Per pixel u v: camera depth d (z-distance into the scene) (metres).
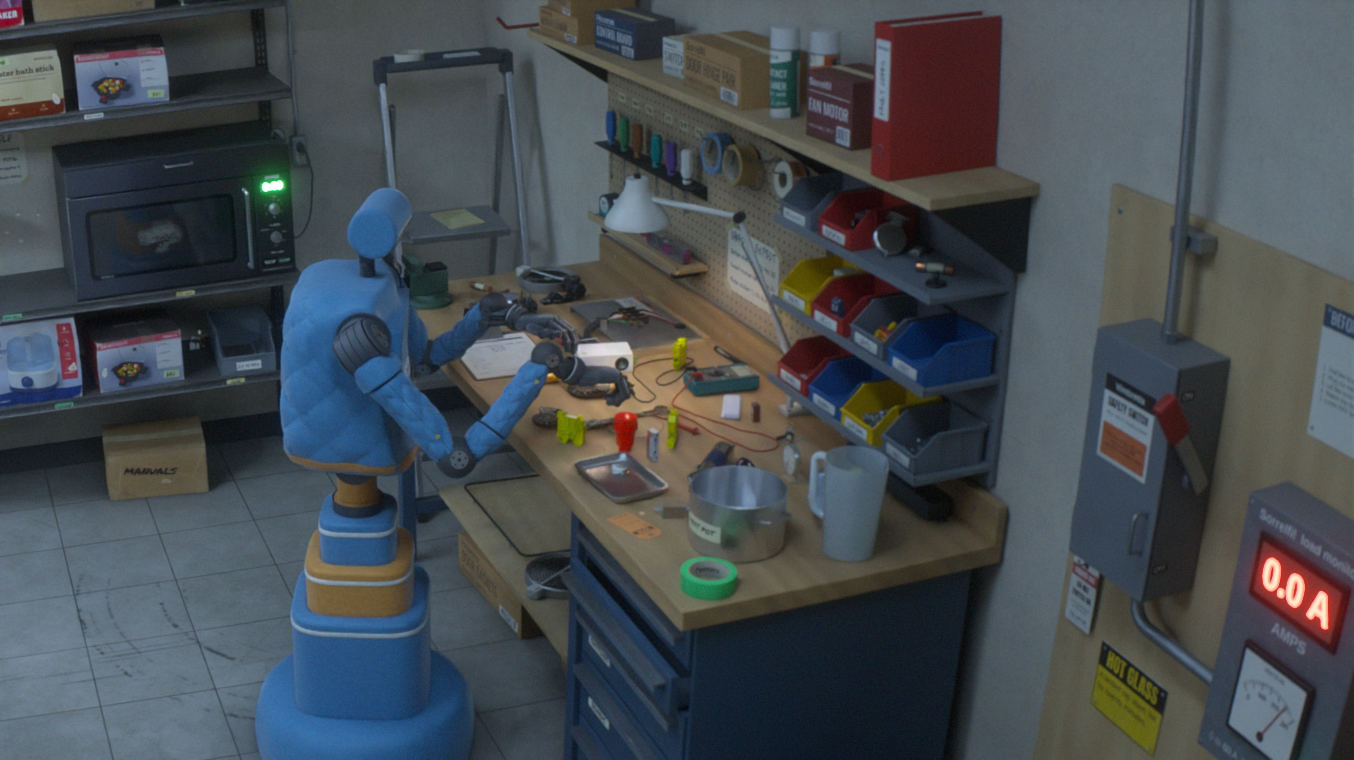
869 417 3.153
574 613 3.517
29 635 4.844
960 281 2.864
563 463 3.527
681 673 3.093
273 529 5.318
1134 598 2.332
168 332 5.450
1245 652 2.069
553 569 4.348
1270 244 2.096
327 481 5.613
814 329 3.572
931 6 2.966
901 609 2.946
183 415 5.982
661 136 4.219
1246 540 2.076
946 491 3.064
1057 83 2.600
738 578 2.952
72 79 5.569
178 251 5.571
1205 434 2.231
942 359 2.858
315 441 3.667
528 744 3.995
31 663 4.687
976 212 2.720
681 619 2.877
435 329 4.413
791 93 3.280
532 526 4.633
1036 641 2.822
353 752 3.825
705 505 3.020
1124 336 2.337
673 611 2.909
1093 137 2.518
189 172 5.259
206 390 5.960
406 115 5.710
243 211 5.315
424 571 4.028
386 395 3.467
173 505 5.578
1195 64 2.140
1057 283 2.674
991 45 2.748
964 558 2.905
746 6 3.738
